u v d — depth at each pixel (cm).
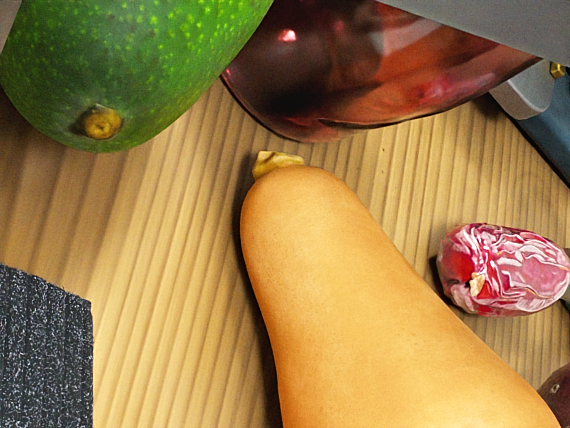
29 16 31.7
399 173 47.2
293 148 43.5
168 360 37.1
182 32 32.2
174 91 32.7
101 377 35.3
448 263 45.7
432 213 48.0
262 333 40.1
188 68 32.7
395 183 46.9
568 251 51.7
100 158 37.4
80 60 31.5
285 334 38.0
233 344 39.1
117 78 31.8
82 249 36.0
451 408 35.4
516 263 46.3
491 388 36.0
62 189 36.1
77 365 30.6
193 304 38.4
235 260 40.1
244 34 34.1
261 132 42.6
